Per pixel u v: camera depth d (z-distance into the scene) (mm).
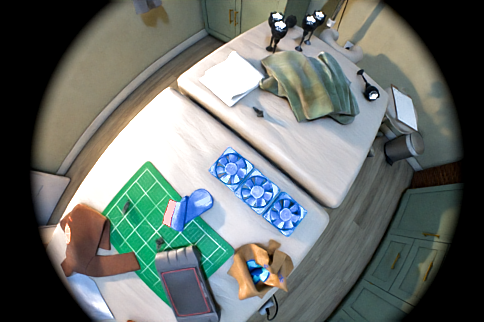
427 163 1060
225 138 428
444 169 859
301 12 848
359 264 1017
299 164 428
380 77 925
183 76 464
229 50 497
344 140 455
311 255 1017
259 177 393
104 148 1062
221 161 392
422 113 836
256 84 460
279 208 383
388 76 868
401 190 1171
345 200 1113
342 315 804
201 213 374
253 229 386
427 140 933
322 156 438
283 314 913
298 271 989
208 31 1257
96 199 366
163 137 417
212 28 1202
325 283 977
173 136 419
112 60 827
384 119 905
